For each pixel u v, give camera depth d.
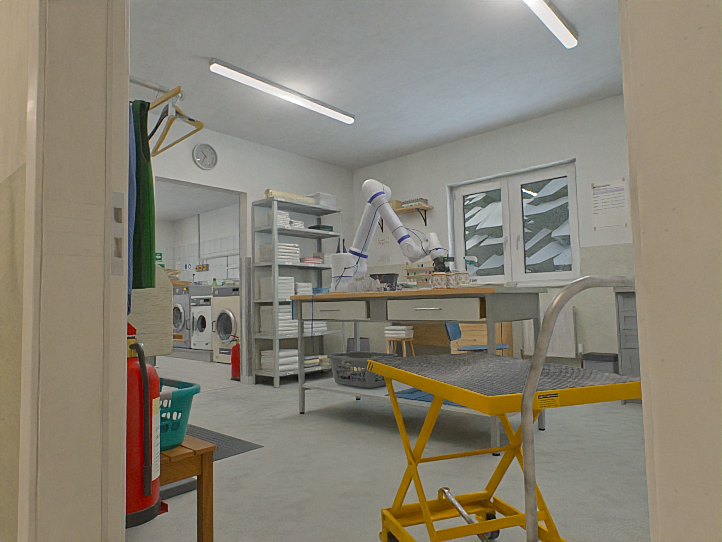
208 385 4.961
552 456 2.479
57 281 0.922
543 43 3.318
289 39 3.196
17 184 1.058
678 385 0.199
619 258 4.138
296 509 1.907
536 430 2.978
